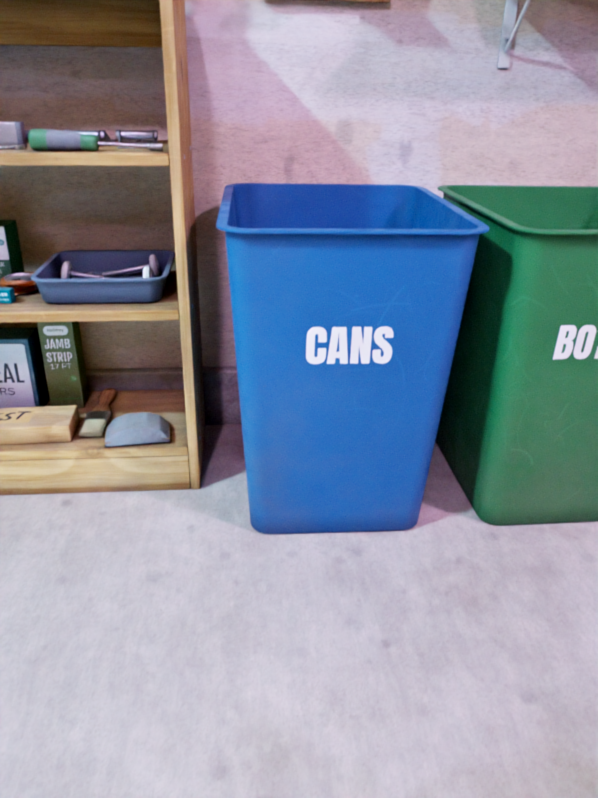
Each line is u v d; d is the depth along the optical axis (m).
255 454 1.082
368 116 1.290
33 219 1.322
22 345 1.293
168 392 1.465
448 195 1.257
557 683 0.887
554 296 0.977
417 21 1.221
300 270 0.925
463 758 0.785
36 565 1.084
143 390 1.472
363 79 1.259
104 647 0.930
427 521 1.213
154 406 1.402
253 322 0.960
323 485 1.118
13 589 1.031
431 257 0.928
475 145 1.332
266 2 1.186
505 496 1.165
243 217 1.298
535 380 1.048
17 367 1.313
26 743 0.792
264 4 1.188
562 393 1.065
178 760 0.776
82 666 0.899
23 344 1.292
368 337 0.983
